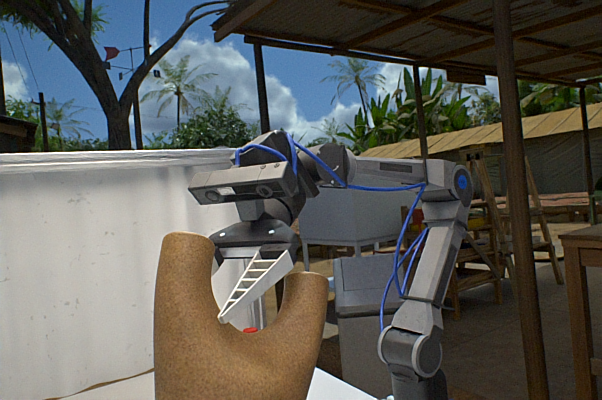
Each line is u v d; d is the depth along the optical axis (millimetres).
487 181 4286
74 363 1051
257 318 1263
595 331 3145
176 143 32540
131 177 1151
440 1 3854
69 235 1064
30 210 1029
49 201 1039
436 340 668
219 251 483
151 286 1170
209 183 481
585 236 2093
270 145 529
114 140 7176
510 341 3110
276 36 4661
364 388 2005
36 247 1032
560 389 2352
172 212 1204
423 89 31924
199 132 34252
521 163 2128
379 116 35465
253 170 466
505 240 4205
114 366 1109
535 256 6232
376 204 4174
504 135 2161
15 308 997
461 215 731
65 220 1059
